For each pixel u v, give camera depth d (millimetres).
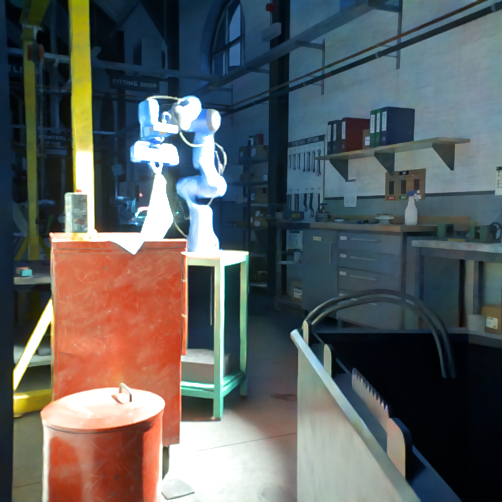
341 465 1109
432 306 4365
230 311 5804
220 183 2879
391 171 5202
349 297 1644
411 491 705
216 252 2924
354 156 5507
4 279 1060
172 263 2139
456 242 3830
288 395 3164
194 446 2481
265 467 2285
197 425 2718
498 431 1606
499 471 1610
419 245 4019
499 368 1596
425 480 731
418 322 4075
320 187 6277
